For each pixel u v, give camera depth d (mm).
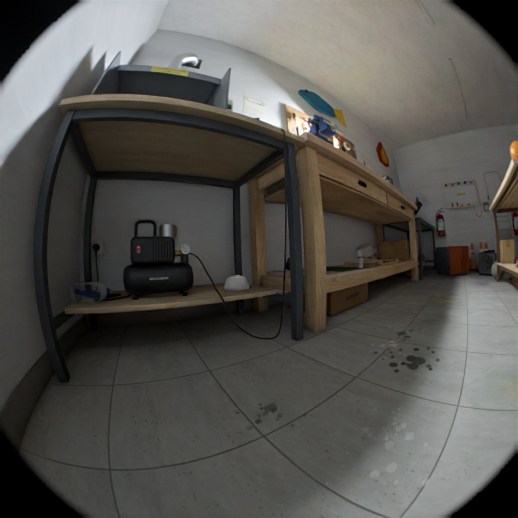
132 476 109
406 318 800
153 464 154
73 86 239
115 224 831
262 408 351
